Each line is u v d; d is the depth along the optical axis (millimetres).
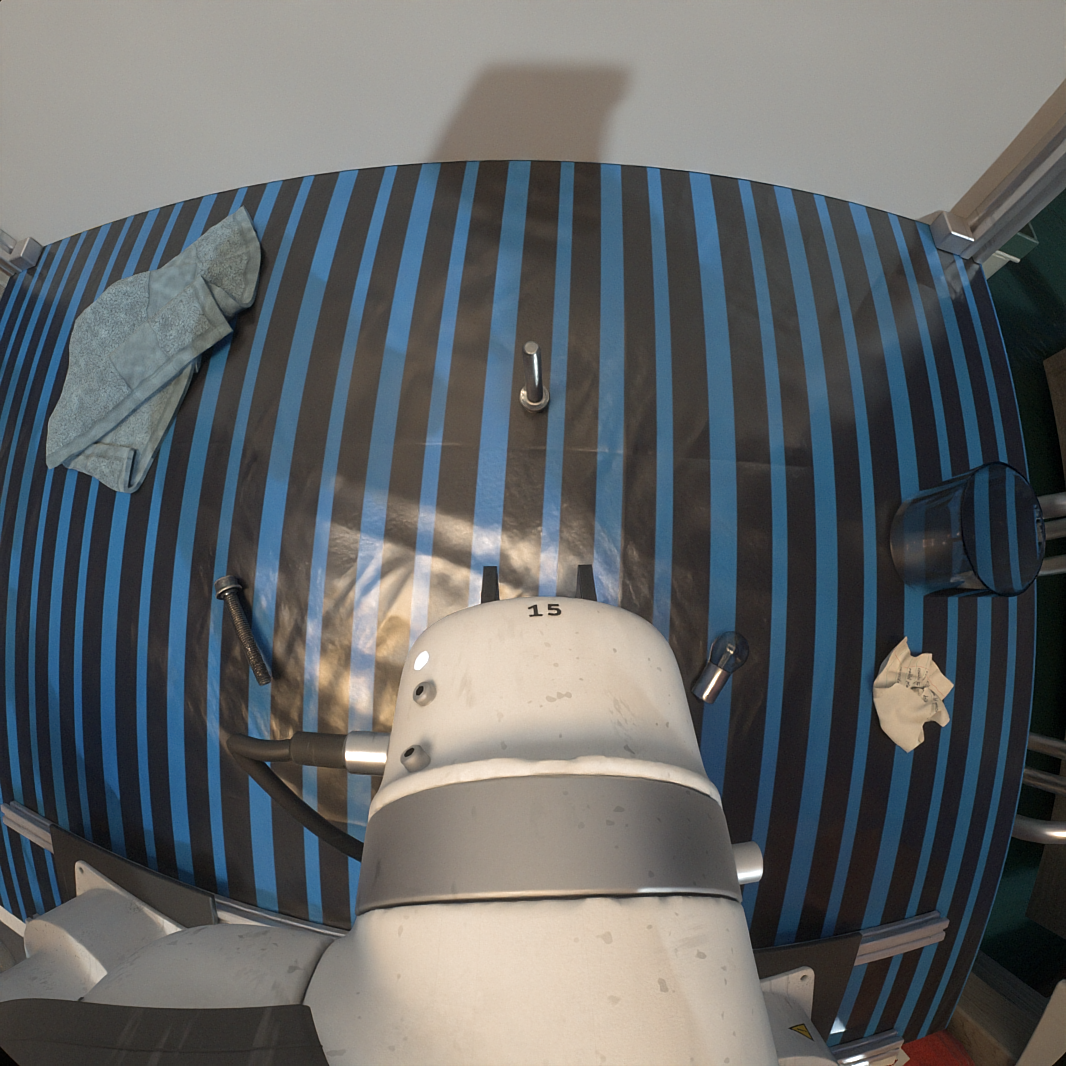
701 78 268
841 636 305
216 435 339
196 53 225
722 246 350
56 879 285
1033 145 220
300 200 370
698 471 324
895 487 318
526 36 248
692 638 309
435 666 118
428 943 60
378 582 319
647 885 66
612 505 322
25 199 308
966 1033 349
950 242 335
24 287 380
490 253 353
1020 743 284
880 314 339
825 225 352
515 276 349
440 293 349
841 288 343
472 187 364
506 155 362
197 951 54
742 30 222
